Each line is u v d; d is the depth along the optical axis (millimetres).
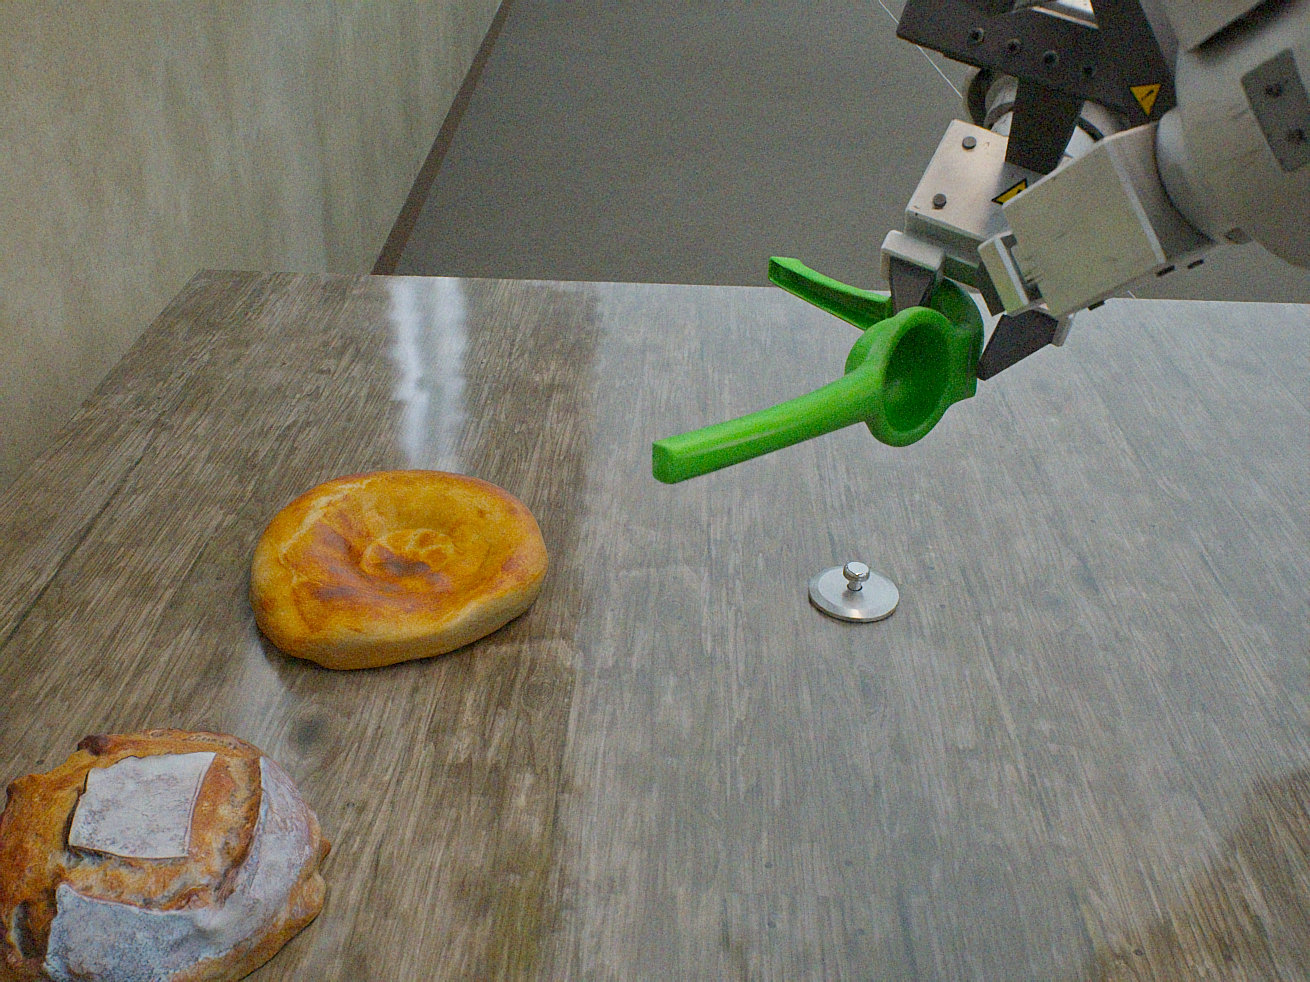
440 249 3521
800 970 669
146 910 624
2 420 1276
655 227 3721
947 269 583
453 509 978
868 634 919
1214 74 369
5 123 1272
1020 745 822
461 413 1193
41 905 626
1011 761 809
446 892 707
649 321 1387
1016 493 1094
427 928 686
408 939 680
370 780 780
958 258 571
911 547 1018
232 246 2006
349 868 720
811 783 788
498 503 977
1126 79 430
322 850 715
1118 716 849
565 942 681
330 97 2642
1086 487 1106
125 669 863
